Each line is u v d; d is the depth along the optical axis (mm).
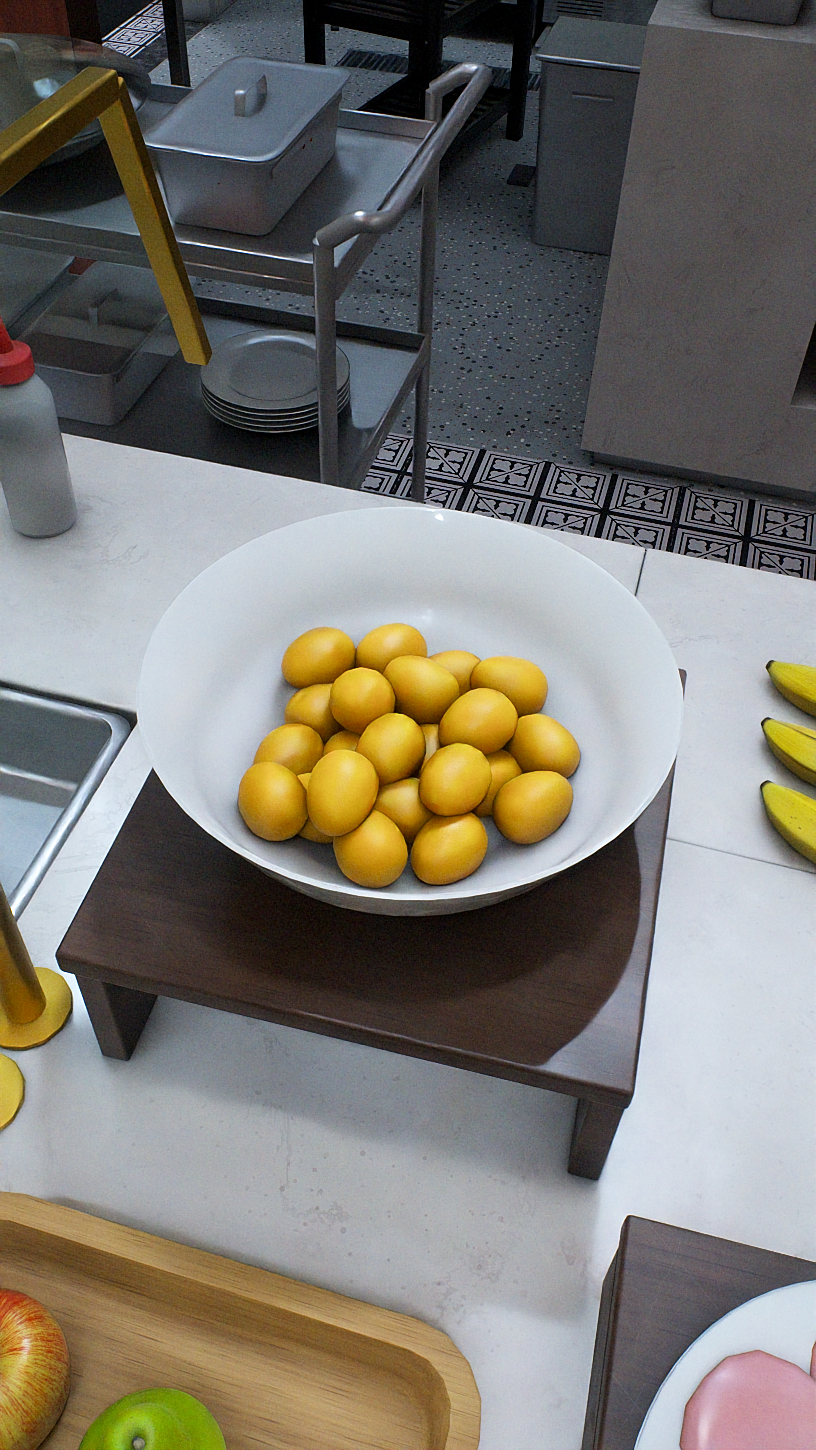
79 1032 720
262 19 4645
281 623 702
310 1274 629
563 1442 579
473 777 605
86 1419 577
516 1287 627
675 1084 707
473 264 3309
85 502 1075
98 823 828
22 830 929
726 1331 529
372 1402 585
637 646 649
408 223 3471
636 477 2645
